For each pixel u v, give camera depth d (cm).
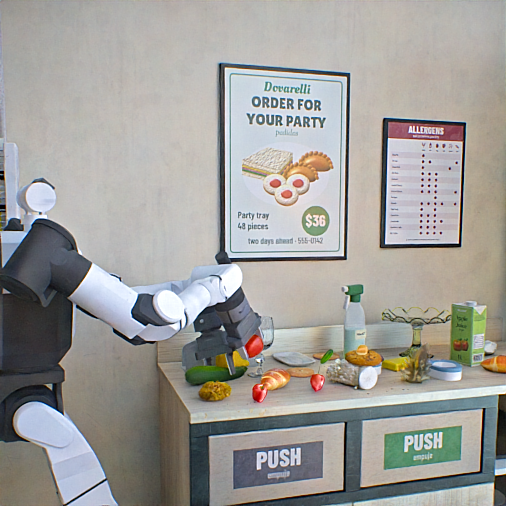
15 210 176.6
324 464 166.3
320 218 217.7
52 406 150.5
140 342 142.3
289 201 213.6
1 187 182.8
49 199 145.5
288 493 164.1
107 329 201.6
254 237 211.3
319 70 212.1
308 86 211.2
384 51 219.6
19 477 198.4
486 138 235.7
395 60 221.2
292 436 162.6
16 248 127.6
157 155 200.3
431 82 226.3
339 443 167.0
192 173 204.3
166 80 198.6
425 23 223.1
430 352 221.6
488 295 243.6
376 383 179.7
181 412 164.9
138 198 200.0
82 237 196.2
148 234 202.2
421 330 231.4
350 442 167.3
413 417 172.8
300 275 219.4
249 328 172.1
